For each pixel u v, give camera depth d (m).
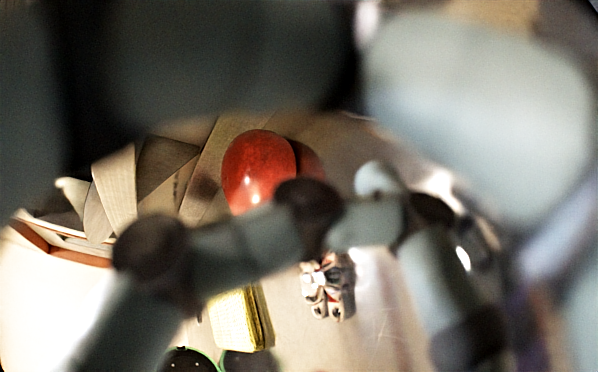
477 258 0.069
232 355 0.229
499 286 0.056
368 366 0.091
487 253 0.066
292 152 0.184
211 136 0.252
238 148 0.171
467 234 0.075
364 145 0.133
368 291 0.108
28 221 0.243
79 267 0.786
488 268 0.063
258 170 0.159
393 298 0.095
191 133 0.263
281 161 0.168
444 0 0.091
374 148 0.127
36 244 0.423
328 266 0.117
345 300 0.114
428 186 0.096
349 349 0.105
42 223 0.296
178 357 0.238
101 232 0.256
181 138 0.265
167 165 0.235
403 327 0.086
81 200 0.450
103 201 0.107
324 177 0.156
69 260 0.707
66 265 0.694
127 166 0.089
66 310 0.518
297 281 0.156
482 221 0.071
